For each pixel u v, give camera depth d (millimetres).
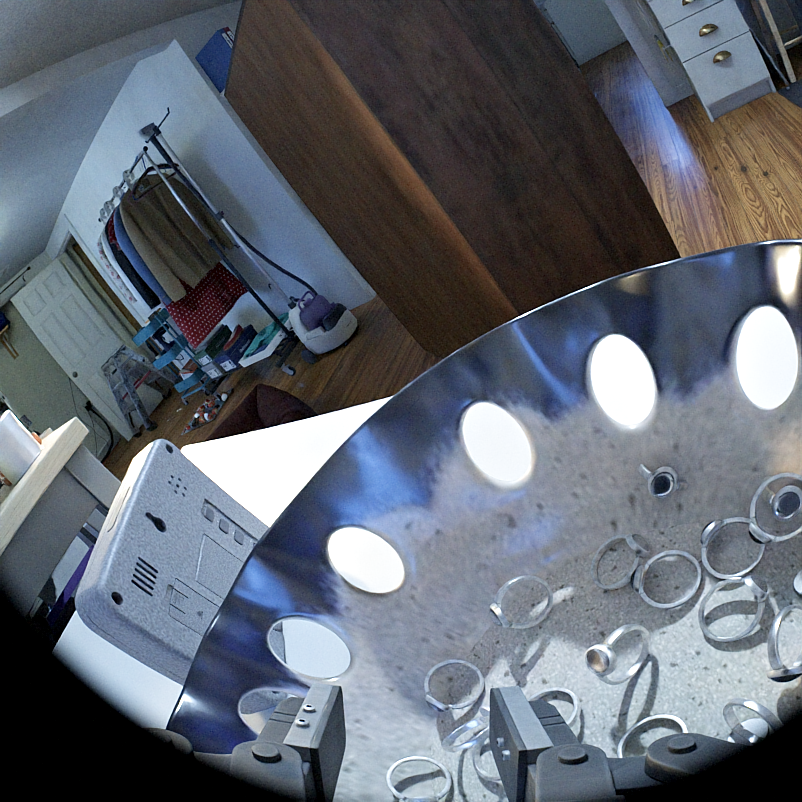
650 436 148
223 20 2873
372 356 2429
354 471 169
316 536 158
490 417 258
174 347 3639
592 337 164
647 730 80
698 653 94
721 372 134
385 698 118
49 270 4081
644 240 1200
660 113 2759
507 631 136
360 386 2233
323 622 137
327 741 61
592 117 1113
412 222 1109
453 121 947
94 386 4153
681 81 2680
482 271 1014
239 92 1438
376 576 200
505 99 1001
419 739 106
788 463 113
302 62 936
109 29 1963
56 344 3941
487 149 983
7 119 1532
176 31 2505
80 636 259
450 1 937
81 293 4339
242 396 3157
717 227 1563
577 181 1092
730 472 129
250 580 140
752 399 164
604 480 154
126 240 2578
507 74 1002
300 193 1726
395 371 2153
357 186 1213
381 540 221
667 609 112
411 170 925
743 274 131
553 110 1059
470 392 177
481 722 104
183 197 2935
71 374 3978
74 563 1433
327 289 3204
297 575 144
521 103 1019
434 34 923
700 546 124
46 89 1696
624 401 209
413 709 117
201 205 2987
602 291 166
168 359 3631
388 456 170
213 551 196
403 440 172
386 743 103
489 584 151
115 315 4795
